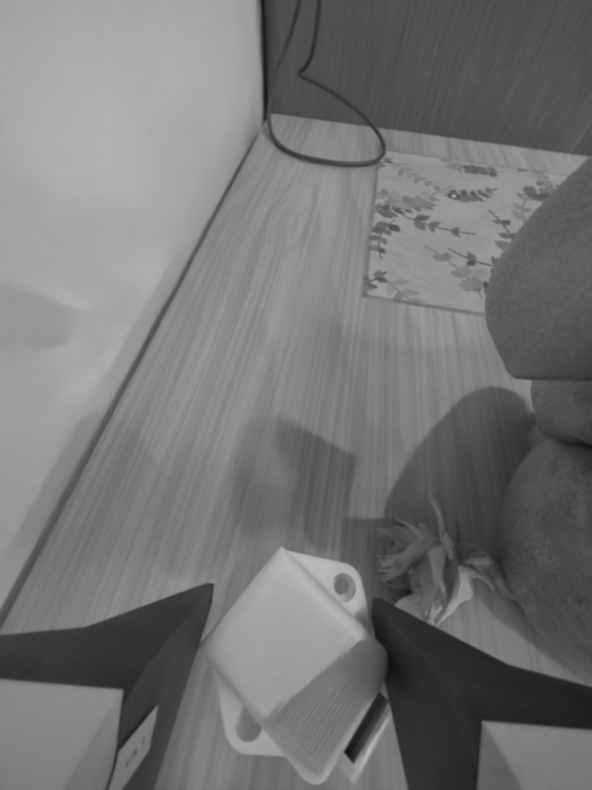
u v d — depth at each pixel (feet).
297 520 0.633
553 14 1.309
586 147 4.603
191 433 0.712
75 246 0.658
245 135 1.530
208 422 0.727
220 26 1.106
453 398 0.792
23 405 0.602
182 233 1.088
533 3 1.294
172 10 0.837
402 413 0.764
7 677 0.164
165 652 0.209
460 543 0.572
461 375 0.828
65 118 0.587
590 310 0.358
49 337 0.633
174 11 0.845
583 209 0.373
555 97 1.499
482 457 0.718
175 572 0.578
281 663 0.273
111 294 0.790
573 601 0.440
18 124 0.509
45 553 0.583
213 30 1.063
